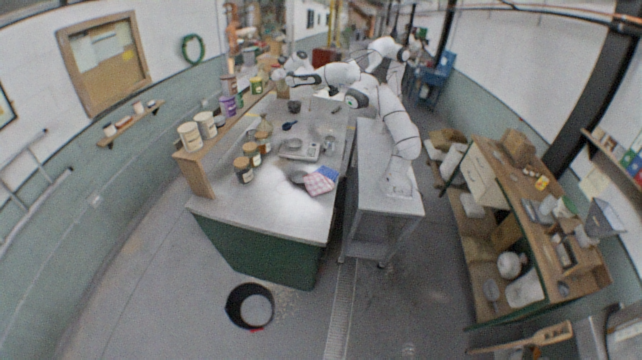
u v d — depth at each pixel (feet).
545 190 3.473
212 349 3.287
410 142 2.672
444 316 3.981
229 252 3.797
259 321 3.941
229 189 3.110
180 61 5.954
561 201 2.636
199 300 4.104
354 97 2.685
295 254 3.063
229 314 3.510
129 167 4.865
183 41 5.586
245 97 3.807
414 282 4.770
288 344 3.616
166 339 3.191
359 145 4.709
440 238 5.804
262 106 12.146
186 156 2.361
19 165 1.527
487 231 5.247
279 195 3.086
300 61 3.244
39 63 1.506
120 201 4.619
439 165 8.160
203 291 4.296
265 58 12.529
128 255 4.558
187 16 5.396
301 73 3.312
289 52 11.946
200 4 5.717
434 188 7.496
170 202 6.285
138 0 3.305
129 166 4.860
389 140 4.974
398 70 4.024
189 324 3.608
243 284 3.996
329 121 4.906
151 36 4.338
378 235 4.741
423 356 3.298
